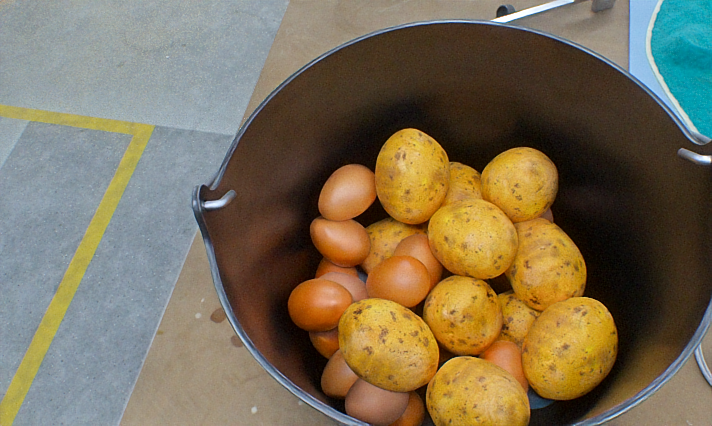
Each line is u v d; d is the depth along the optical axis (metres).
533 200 0.550
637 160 0.524
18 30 2.170
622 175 0.544
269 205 0.562
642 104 0.502
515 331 0.575
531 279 0.546
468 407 0.480
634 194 0.536
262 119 0.527
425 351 0.511
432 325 0.548
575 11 0.854
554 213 0.637
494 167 0.567
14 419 1.488
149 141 1.869
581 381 0.504
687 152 0.448
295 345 0.586
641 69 0.790
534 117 0.585
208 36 2.066
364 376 0.516
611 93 0.522
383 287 0.546
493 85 0.580
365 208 0.601
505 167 0.557
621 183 0.548
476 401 0.478
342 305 0.546
